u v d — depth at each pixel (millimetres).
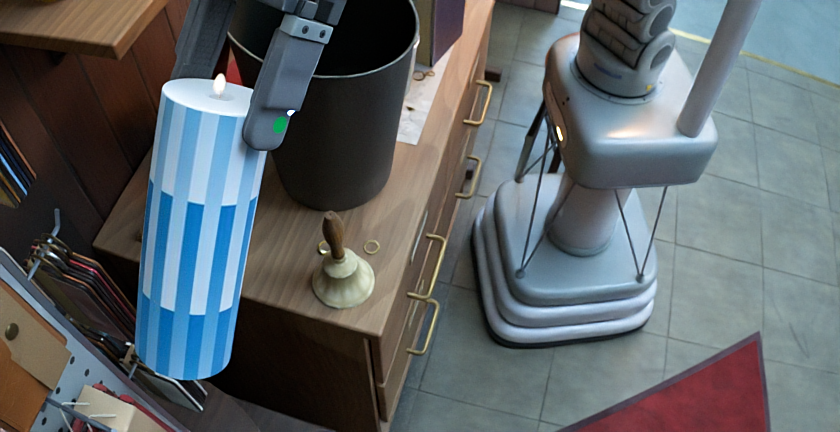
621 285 1527
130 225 881
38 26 506
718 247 1881
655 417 1572
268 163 944
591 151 1061
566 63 1151
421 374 1663
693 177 1132
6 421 256
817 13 2668
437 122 990
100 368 431
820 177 2050
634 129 1062
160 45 920
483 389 1638
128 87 869
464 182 2021
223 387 1382
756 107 2245
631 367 1663
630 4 927
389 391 1133
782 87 2321
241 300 833
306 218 888
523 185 1697
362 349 881
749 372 1631
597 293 1526
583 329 1638
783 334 1699
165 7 904
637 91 1081
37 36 500
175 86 382
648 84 1074
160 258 394
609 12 999
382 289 826
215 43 409
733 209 1965
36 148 700
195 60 402
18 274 322
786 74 2371
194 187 373
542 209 1653
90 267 434
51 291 465
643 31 960
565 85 1128
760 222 1935
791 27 2572
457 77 1048
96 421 347
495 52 2372
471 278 1827
